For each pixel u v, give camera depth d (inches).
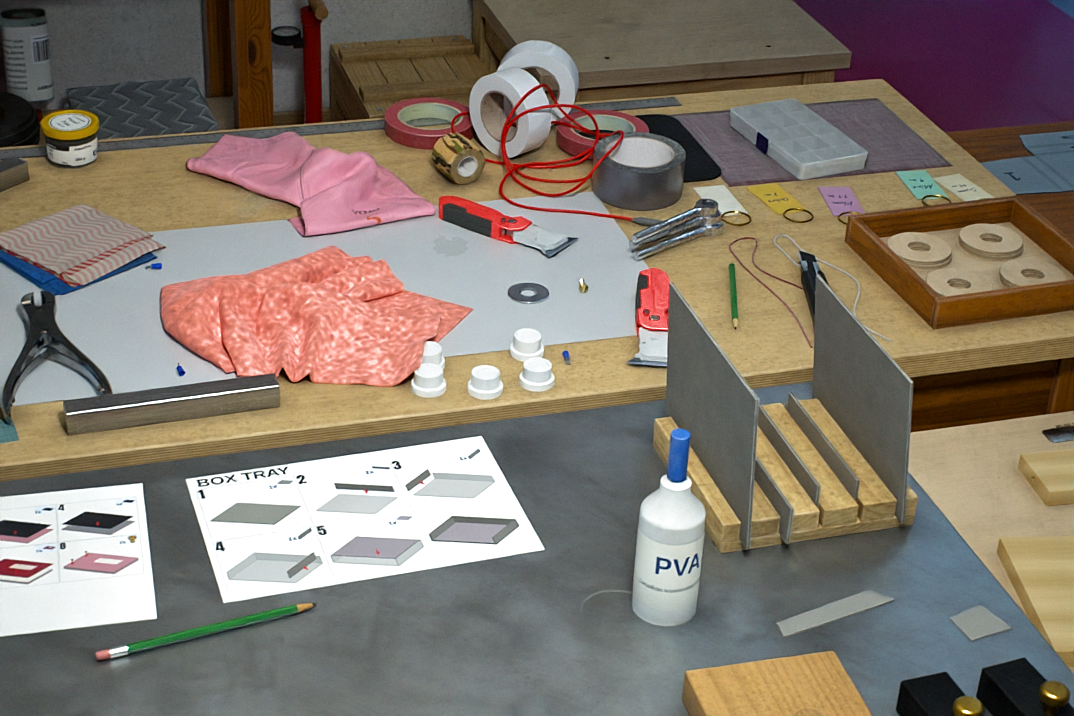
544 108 89.08
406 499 64.53
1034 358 78.92
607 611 59.77
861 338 63.93
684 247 84.24
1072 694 57.25
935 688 55.41
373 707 55.43
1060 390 81.88
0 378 72.29
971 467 76.34
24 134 145.00
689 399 65.33
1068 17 209.30
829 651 56.68
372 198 86.82
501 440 67.98
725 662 57.86
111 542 61.74
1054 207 97.64
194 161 88.58
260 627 58.36
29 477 68.00
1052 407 82.30
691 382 64.82
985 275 82.71
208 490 64.50
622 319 78.28
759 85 151.57
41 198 85.73
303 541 62.23
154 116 149.29
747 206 88.10
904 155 93.80
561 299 79.54
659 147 89.00
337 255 81.27
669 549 57.72
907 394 61.12
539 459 67.03
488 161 90.97
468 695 56.06
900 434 62.33
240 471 65.56
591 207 87.21
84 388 71.93
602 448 67.81
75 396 71.42
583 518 64.05
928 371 77.62
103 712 54.75
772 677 55.53
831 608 60.29
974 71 194.24
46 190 86.46
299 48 164.01
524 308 78.74
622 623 59.28
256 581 60.29
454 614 59.31
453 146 88.06
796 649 58.54
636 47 149.93
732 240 85.03
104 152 90.22
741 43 151.65
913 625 59.81
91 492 64.11
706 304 79.79
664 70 147.05
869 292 81.33
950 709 54.64
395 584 60.50
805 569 62.11
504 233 84.06
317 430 70.51
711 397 63.04
